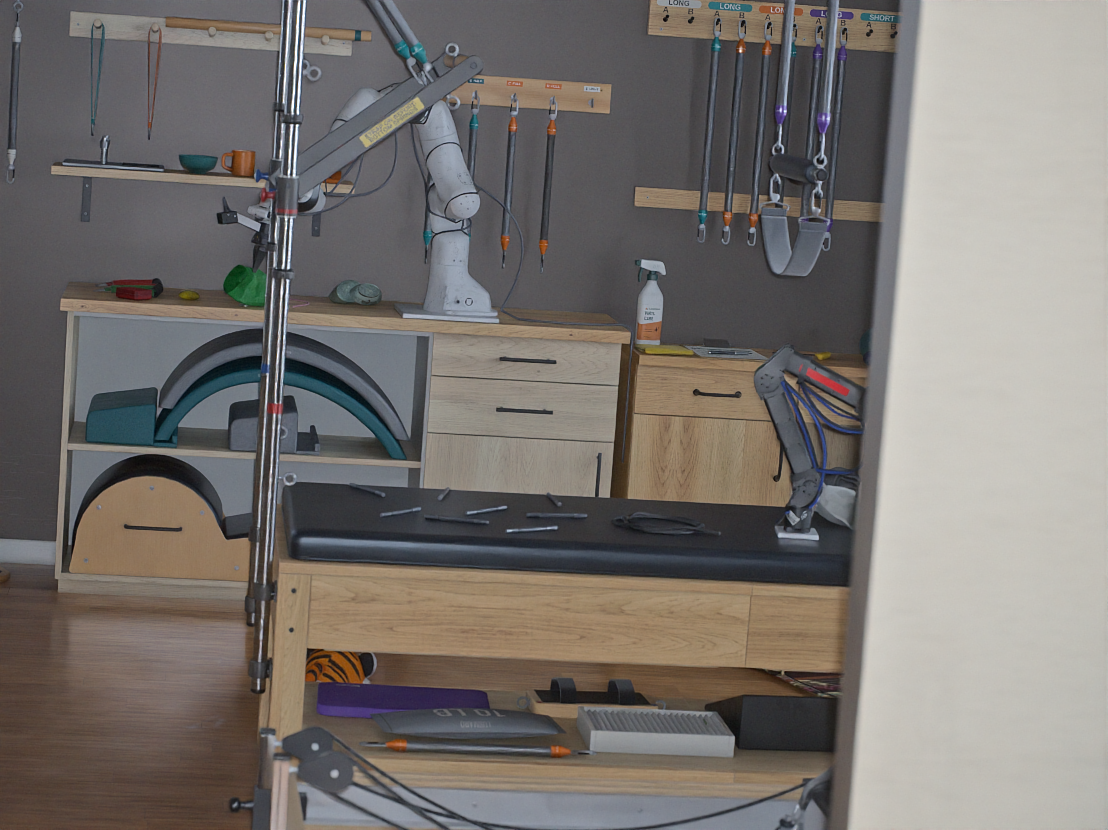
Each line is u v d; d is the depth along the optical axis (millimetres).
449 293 8451
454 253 8450
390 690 6722
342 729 6424
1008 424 2667
